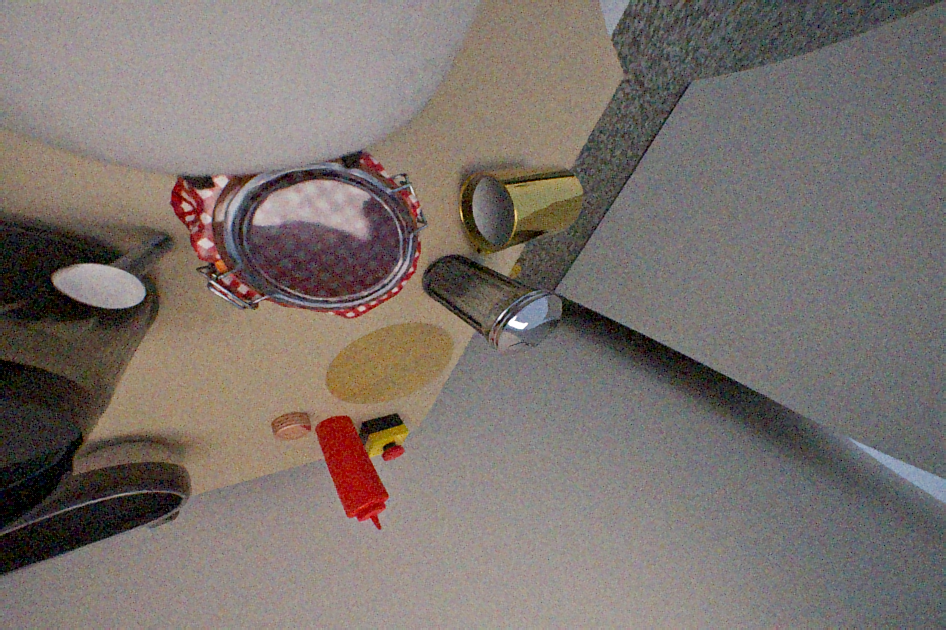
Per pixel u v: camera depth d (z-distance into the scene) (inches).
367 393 14.10
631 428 35.81
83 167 3.66
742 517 24.13
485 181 8.27
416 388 16.60
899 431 32.16
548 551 16.47
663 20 33.39
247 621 9.20
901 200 30.88
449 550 14.93
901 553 26.10
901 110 30.82
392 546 14.19
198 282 6.07
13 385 2.12
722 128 43.79
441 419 26.53
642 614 13.66
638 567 16.62
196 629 8.70
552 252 64.31
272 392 10.15
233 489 14.01
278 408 10.97
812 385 38.62
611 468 26.73
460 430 25.87
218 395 8.68
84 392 2.68
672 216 53.49
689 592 15.58
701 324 51.64
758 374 44.57
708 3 35.60
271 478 15.60
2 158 3.33
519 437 27.47
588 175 51.15
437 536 15.60
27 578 8.84
